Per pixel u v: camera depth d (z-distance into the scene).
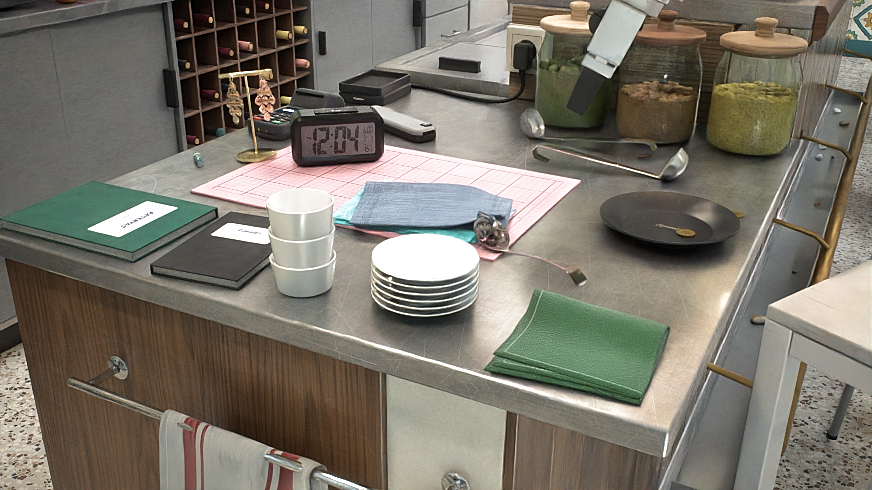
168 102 2.735
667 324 0.867
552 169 1.285
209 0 2.829
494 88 1.690
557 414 0.754
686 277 0.963
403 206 1.099
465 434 0.838
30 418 2.149
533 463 0.879
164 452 0.955
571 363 0.786
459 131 1.454
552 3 1.572
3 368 2.353
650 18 1.484
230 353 0.941
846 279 0.962
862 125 3.731
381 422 0.873
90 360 1.067
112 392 0.984
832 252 2.550
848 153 3.288
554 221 1.105
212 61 2.916
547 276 0.962
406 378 0.821
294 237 0.879
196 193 1.182
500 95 1.689
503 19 2.307
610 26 0.854
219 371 0.960
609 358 0.795
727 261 1.002
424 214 1.076
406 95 1.663
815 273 2.422
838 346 0.851
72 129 2.440
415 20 4.023
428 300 0.853
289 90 3.340
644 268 0.983
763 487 0.979
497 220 1.035
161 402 1.031
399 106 1.591
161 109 2.728
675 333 0.851
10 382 2.292
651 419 0.721
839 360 0.855
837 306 0.904
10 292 2.345
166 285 0.936
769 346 0.918
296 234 0.877
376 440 0.884
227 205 1.143
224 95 3.050
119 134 2.596
